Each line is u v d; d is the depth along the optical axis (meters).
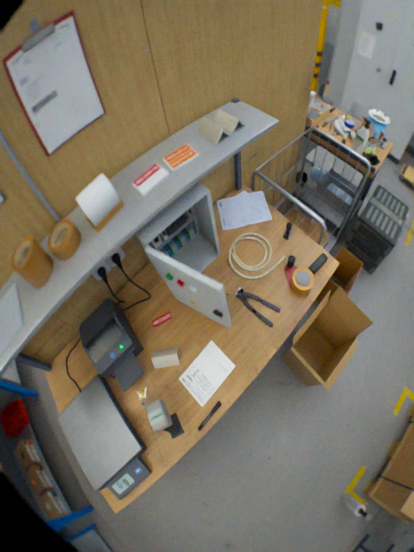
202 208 0.973
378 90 2.444
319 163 2.840
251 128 0.817
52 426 1.330
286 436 1.433
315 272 1.061
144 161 0.741
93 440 0.650
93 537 0.816
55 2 0.254
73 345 0.906
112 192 0.572
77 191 0.647
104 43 0.446
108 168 0.703
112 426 0.691
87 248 0.569
